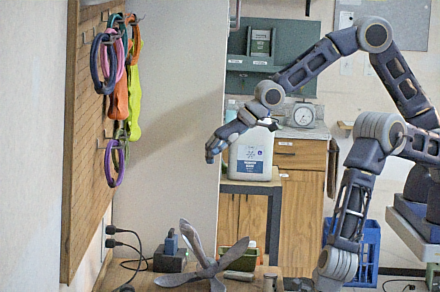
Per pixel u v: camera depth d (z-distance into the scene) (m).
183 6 3.360
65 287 2.508
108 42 2.397
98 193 2.875
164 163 3.441
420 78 6.539
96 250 3.110
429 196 2.944
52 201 2.245
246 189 4.633
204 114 3.415
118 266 3.367
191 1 3.357
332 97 6.562
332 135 6.600
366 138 2.629
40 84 2.023
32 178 1.992
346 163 2.613
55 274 2.341
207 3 3.358
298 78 3.077
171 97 3.407
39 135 2.043
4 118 1.709
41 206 2.109
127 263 3.404
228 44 6.501
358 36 3.067
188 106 3.411
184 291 3.158
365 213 2.588
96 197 2.834
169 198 3.460
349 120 6.584
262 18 6.474
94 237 3.042
